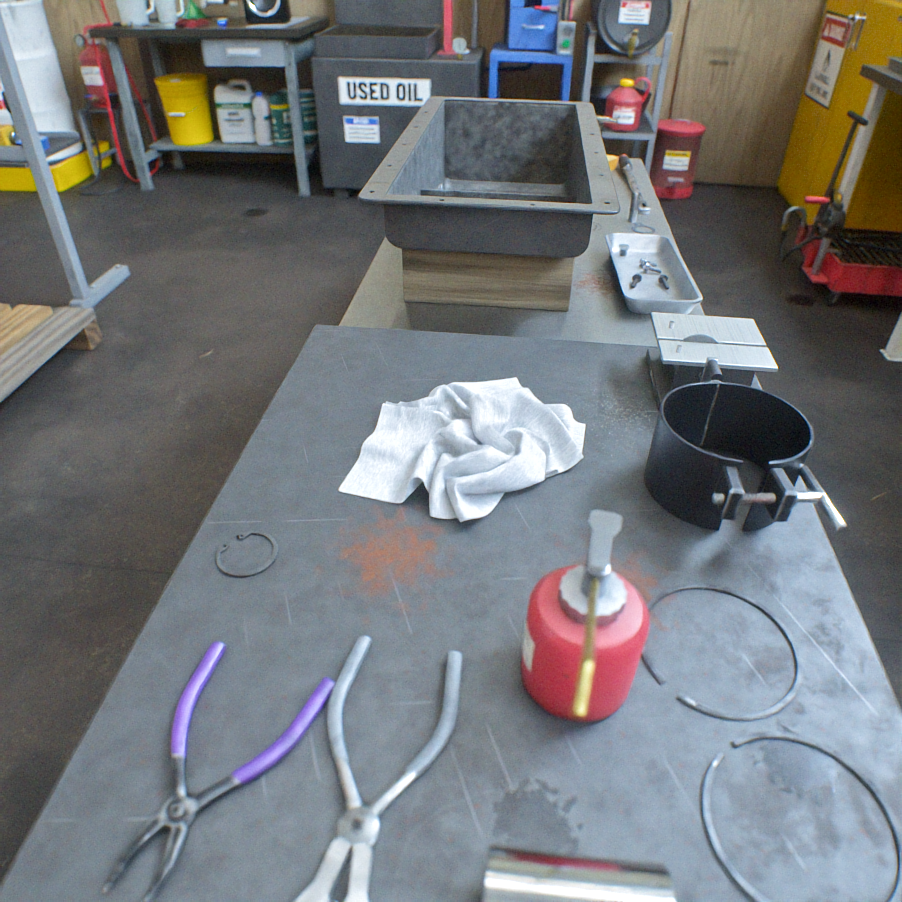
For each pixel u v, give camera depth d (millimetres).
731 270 3255
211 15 4046
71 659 1502
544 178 1617
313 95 4034
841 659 527
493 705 495
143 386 2390
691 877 403
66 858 406
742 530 640
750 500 582
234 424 2215
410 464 711
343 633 544
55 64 4026
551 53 3571
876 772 454
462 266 1098
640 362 884
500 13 3883
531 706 495
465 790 445
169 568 1722
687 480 625
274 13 3562
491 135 1570
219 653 519
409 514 654
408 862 409
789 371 2519
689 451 609
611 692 465
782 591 582
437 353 896
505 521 648
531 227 986
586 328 1082
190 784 445
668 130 3871
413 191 1215
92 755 459
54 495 1933
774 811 434
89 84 4058
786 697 497
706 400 702
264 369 2486
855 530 1854
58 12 4113
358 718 486
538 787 447
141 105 4235
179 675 511
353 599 572
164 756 460
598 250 1341
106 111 4084
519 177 1623
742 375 774
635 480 697
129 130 3937
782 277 3202
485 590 581
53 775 1291
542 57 3527
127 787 442
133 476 2004
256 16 3564
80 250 3384
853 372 2521
